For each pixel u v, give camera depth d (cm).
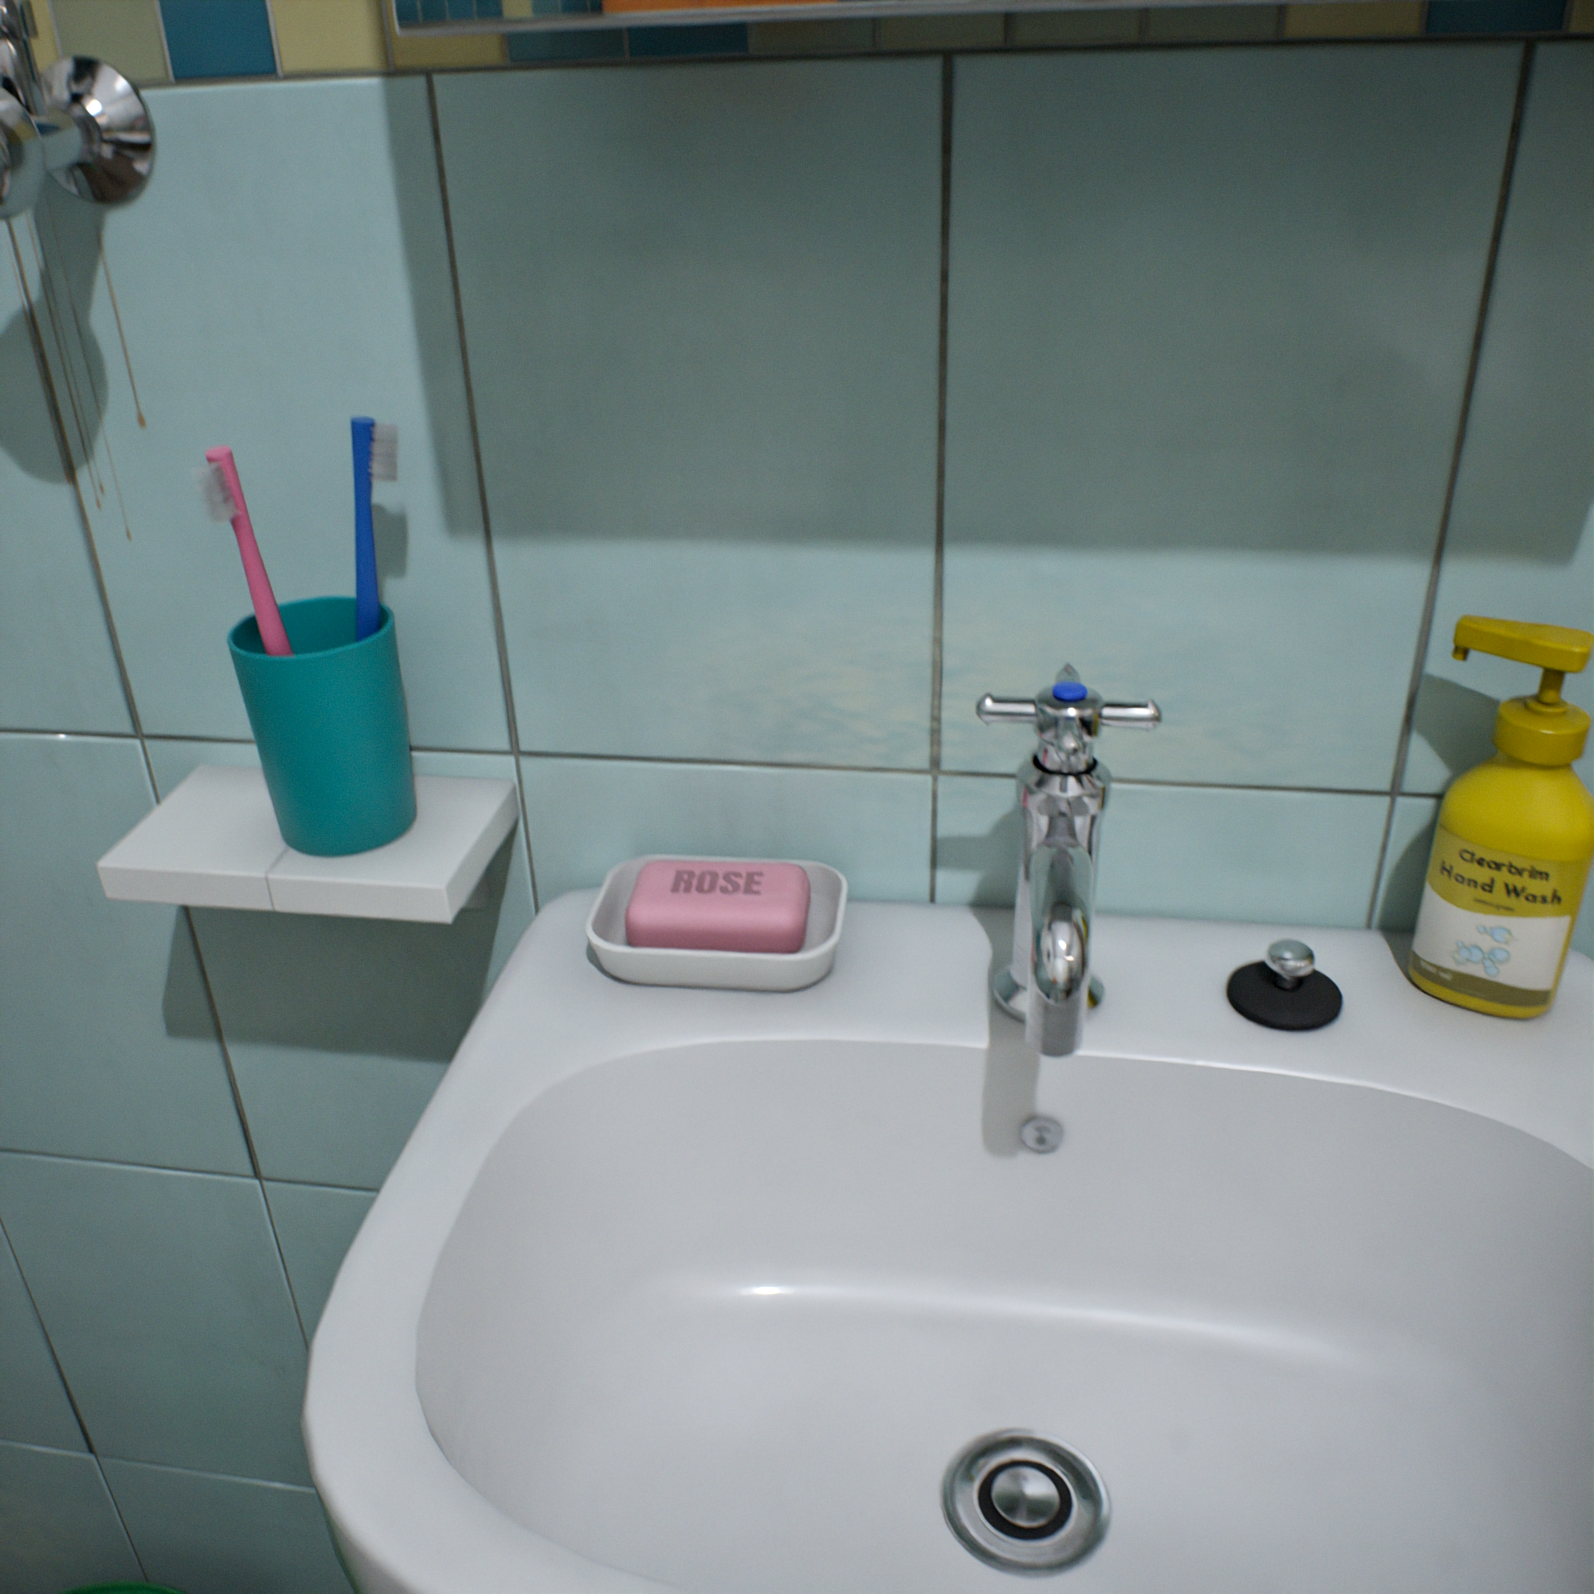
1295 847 67.6
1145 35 53.0
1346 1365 62.6
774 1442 61.5
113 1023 86.3
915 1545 57.3
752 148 57.1
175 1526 111.6
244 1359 99.7
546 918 72.1
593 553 66.6
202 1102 88.2
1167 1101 62.2
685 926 66.0
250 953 81.8
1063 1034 53.7
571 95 57.3
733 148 57.3
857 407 61.3
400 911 65.6
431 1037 82.4
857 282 58.9
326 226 61.5
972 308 58.6
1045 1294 66.3
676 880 68.0
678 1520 58.2
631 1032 64.0
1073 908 53.7
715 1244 67.5
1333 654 62.9
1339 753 65.0
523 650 69.6
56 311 65.4
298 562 69.4
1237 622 62.9
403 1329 50.2
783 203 57.9
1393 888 67.7
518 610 68.6
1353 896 68.3
